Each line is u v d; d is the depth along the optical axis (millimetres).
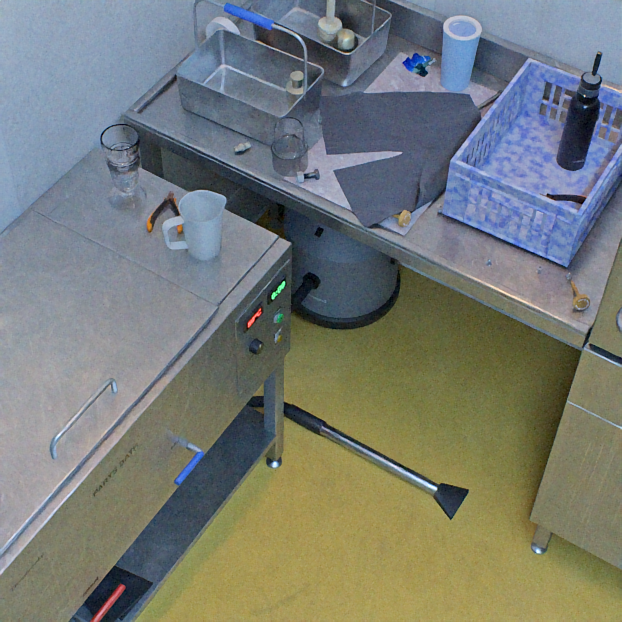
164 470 2611
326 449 3376
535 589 3124
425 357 3583
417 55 3061
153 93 2948
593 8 2835
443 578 3138
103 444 2338
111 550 2551
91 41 2755
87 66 2784
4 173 2689
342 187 2773
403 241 2661
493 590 3120
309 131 2895
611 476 2756
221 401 2724
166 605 3075
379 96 2971
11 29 2495
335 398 3484
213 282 2594
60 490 2273
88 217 2705
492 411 3468
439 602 3096
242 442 3183
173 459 2628
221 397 2713
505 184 2560
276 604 3083
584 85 2638
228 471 3127
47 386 2401
